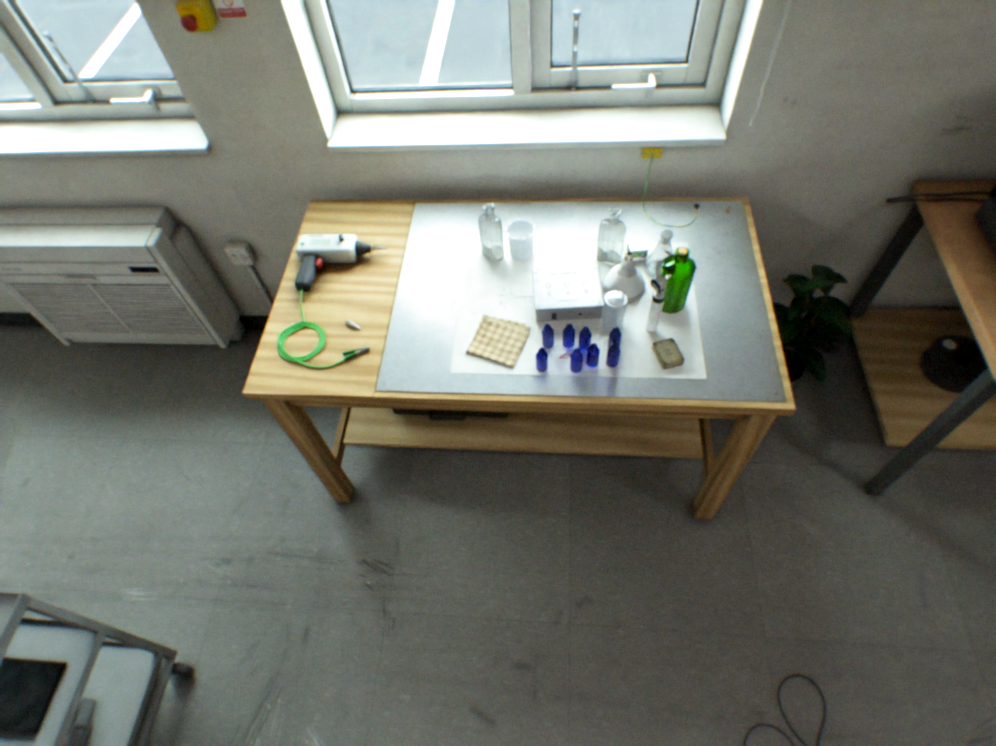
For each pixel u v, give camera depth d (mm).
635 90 1813
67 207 2260
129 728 1754
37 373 2770
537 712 1870
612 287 1695
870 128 1750
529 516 2215
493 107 1945
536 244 1851
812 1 1489
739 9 1647
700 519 2154
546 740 1828
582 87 1894
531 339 1655
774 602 1989
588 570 2093
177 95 2026
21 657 1593
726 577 2044
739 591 2016
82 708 1752
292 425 1810
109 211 2227
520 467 2325
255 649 2037
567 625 2001
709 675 1888
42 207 2272
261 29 1657
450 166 1977
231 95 1829
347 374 1640
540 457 2341
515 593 2070
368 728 1883
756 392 1511
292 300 1804
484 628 2016
